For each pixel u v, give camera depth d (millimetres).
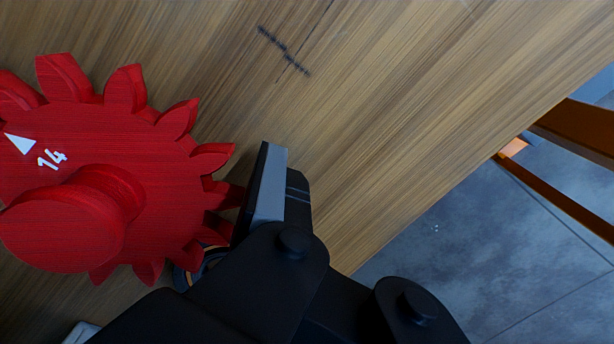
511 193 1158
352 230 111
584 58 89
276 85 89
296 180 80
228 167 99
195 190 76
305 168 100
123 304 123
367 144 97
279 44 84
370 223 110
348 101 91
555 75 90
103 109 67
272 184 65
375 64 87
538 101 93
